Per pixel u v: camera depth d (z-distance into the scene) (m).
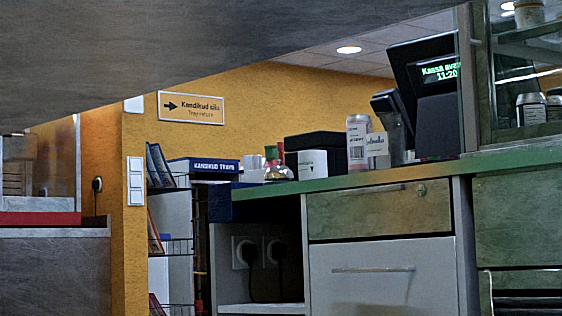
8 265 3.847
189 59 0.715
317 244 2.120
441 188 1.859
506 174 1.757
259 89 8.930
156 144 4.482
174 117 8.240
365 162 2.146
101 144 4.277
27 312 3.877
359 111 9.779
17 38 0.630
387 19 0.618
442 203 1.855
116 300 4.112
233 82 8.734
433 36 2.348
